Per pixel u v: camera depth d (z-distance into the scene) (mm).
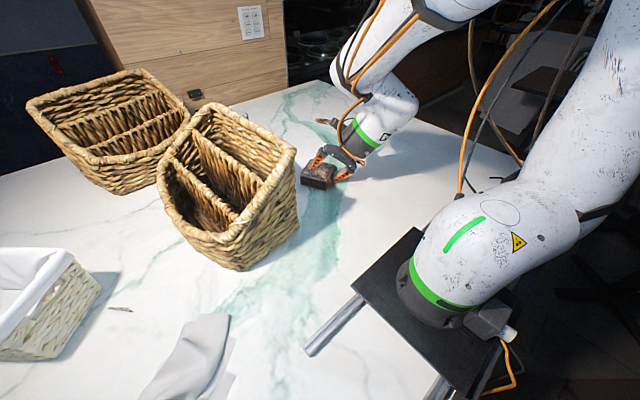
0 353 397
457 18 297
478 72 4331
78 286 470
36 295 392
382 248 609
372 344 456
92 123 702
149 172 751
